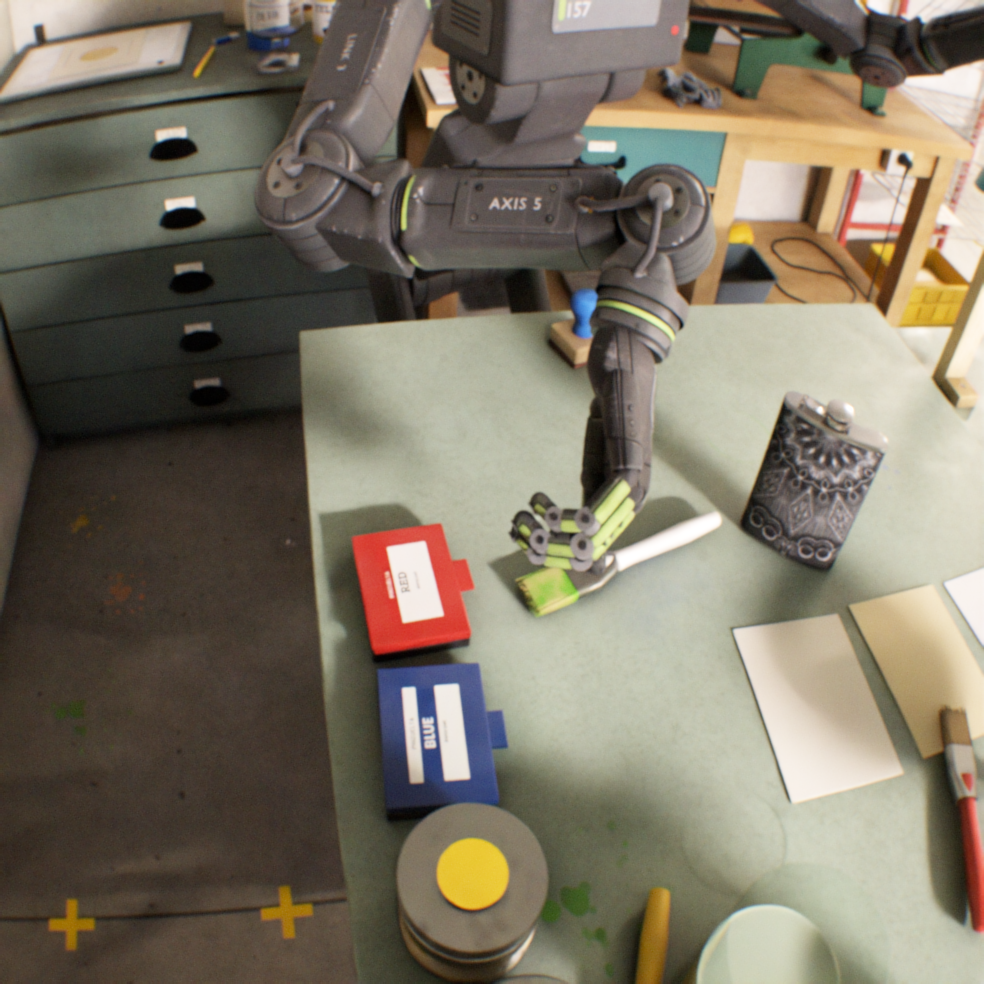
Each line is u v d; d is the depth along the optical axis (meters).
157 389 1.907
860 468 0.623
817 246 2.500
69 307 1.699
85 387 1.850
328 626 0.638
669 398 0.849
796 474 0.659
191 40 1.680
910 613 0.676
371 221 0.603
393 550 0.667
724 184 1.878
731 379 0.879
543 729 0.591
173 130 1.498
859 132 1.797
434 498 0.734
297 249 0.653
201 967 1.205
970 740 0.578
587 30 0.855
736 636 0.653
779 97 1.876
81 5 1.726
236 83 1.477
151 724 1.501
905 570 0.712
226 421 2.077
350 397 0.816
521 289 1.428
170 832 1.361
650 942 0.471
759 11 1.759
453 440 0.785
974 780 0.551
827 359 0.923
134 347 1.814
